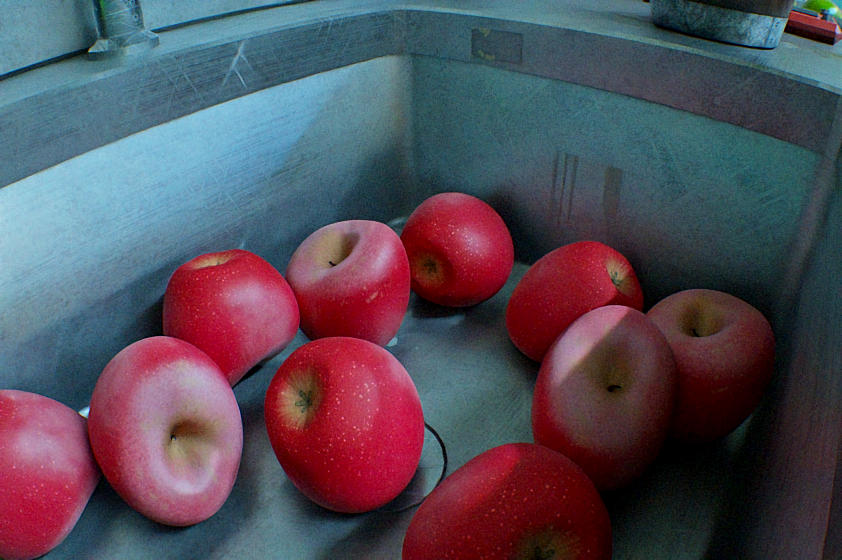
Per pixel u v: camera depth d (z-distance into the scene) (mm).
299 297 355
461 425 329
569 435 244
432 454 311
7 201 253
